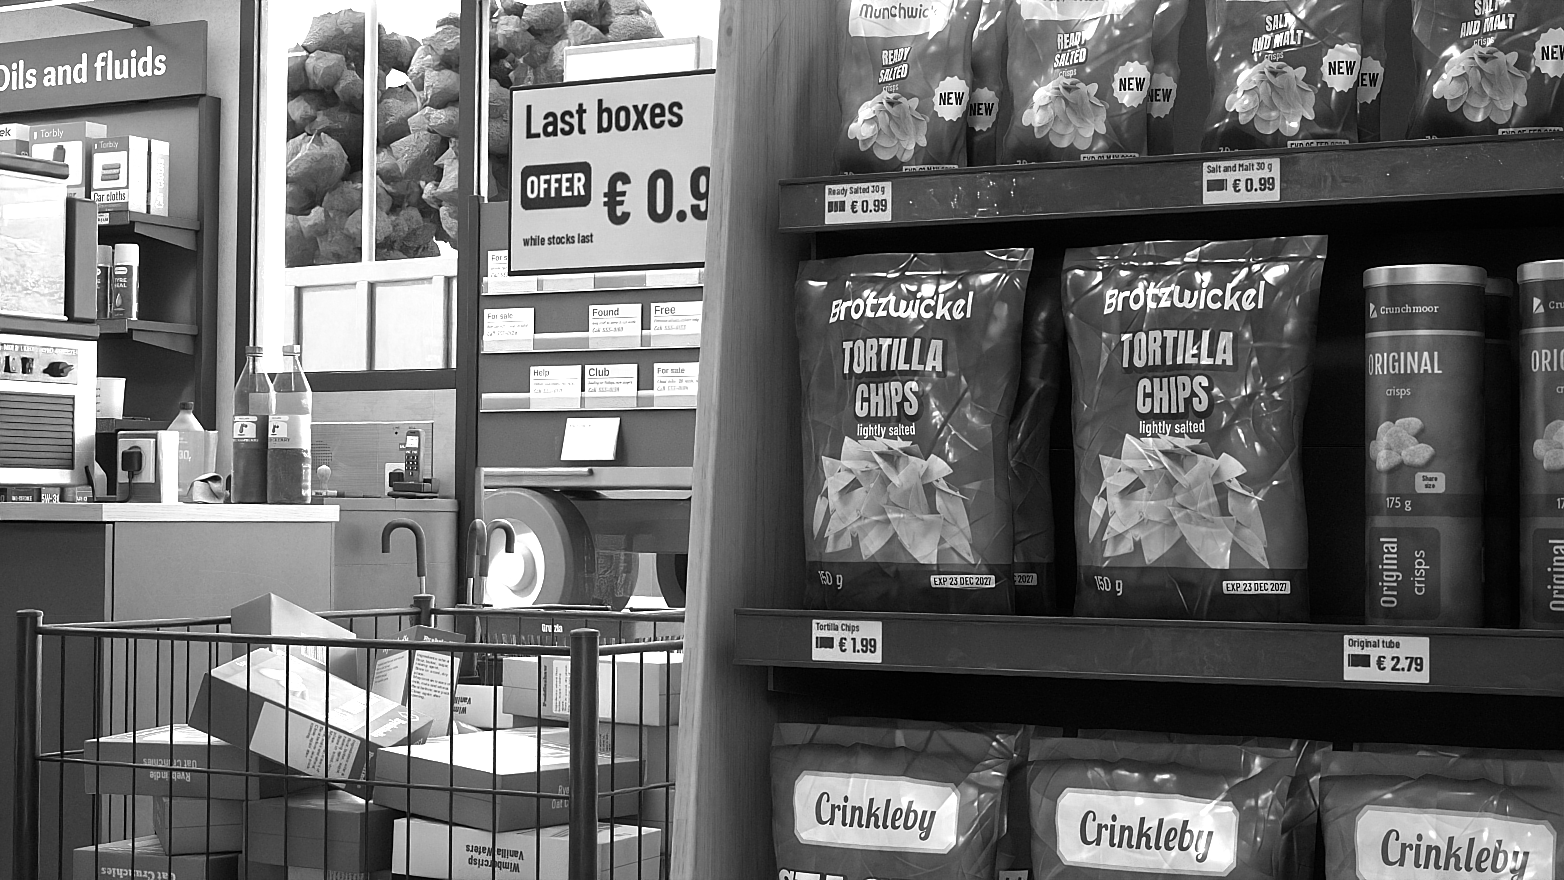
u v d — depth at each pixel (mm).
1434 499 1578
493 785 1941
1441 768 1588
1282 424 1646
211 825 2133
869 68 1862
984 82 1879
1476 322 1591
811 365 1807
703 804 1785
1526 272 1565
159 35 6949
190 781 2143
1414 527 1580
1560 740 1810
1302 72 1693
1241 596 1640
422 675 2371
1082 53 1767
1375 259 1884
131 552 4274
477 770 1984
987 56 1876
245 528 4527
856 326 1783
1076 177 1738
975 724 1828
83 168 6770
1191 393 1652
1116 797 1661
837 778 1765
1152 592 1668
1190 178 1699
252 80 6887
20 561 4312
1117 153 1765
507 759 2049
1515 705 1826
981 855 1723
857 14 1865
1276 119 1706
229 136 6920
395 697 2387
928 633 1714
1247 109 1705
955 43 1828
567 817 2034
